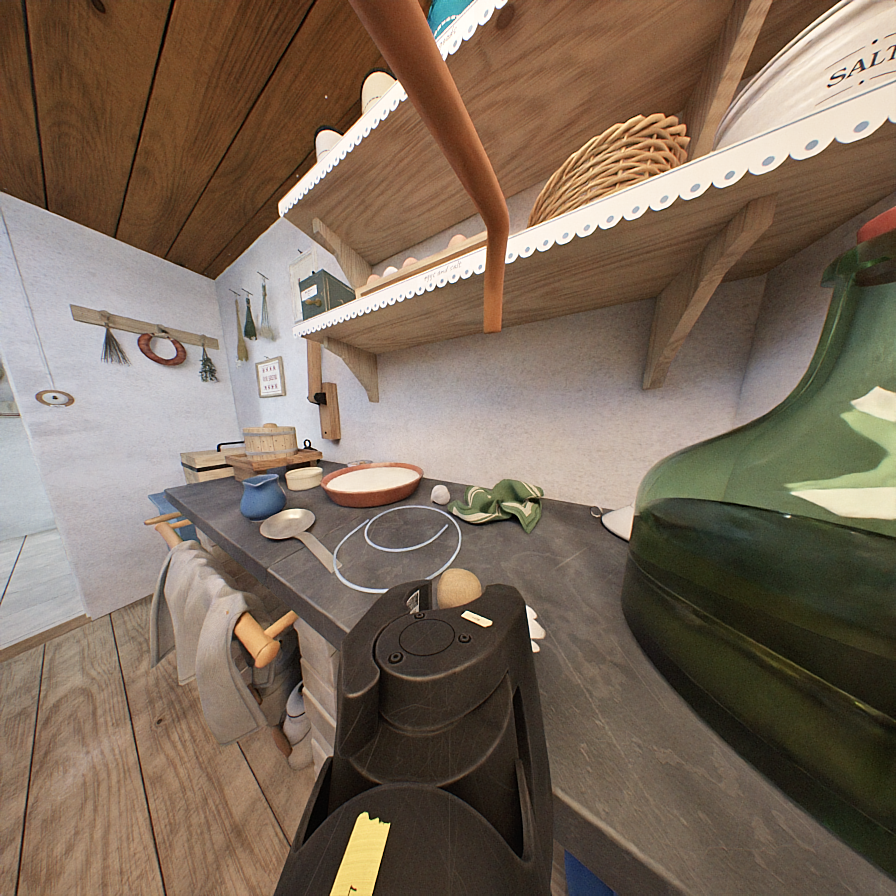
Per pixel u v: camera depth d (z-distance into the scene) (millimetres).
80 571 948
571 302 390
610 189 237
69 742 615
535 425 505
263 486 392
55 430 879
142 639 900
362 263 636
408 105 324
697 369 363
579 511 439
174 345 1113
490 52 277
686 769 118
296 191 455
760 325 320
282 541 336
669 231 241
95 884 428
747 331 332
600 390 433
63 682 755
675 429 387
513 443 536
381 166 403
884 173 183
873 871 92
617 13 250
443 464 650
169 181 733
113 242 967
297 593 239
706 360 357
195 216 861
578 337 438
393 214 499
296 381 989
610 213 221
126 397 1025
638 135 219
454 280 313
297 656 703
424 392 647
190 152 652
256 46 466
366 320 461
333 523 392
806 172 182
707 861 94
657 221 228
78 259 898
